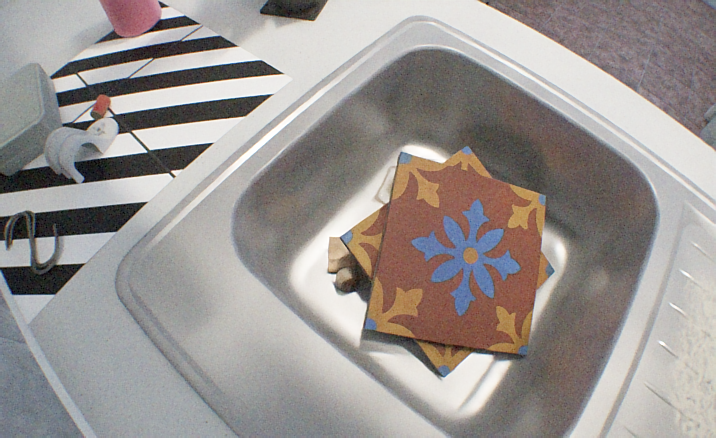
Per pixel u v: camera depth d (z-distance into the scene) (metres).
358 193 0.517
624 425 0.242
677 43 2.012
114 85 0.385
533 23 1.936
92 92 0.381
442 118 0.515
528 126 0.423
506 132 0.454
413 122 0.535
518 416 0.331
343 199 0.507
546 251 0.488
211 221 0.308
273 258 0.440
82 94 0.380
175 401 0.242
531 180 0.481
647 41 1.974
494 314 0.409
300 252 0.474
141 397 0.241
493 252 0.424
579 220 0.463
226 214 0.312
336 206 0.502
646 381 0.257
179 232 0.302
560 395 0.287
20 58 0.420
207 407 0.242
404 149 0.555
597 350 0.283
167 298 0.276
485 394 0.403
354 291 0.459
